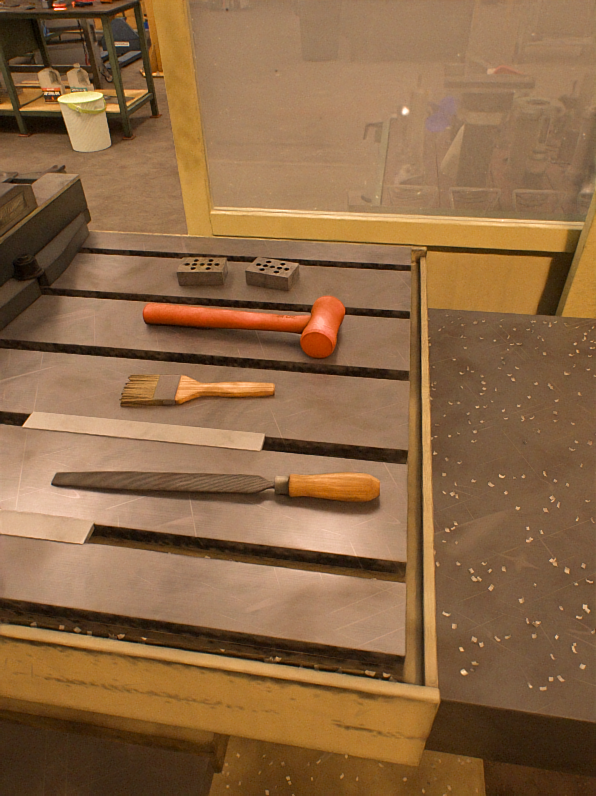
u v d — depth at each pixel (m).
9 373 0.788
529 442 0.825
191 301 0.938
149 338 0.845
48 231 1.025
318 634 0.496
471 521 0.722
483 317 1.074
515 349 0.996
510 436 0.835
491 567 0.672
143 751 0.811
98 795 0.771
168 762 0.799
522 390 0.912
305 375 0.770
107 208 3.670
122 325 0.873
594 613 0.626
